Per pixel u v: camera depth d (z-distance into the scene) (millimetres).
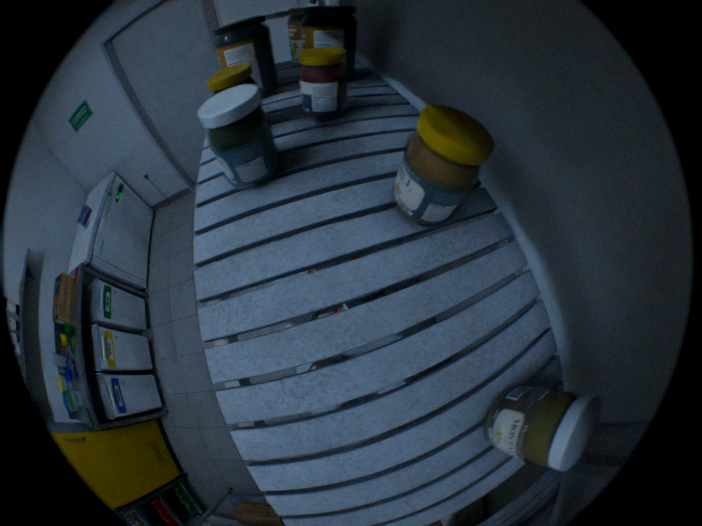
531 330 201
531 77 121
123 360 865
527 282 226
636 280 65
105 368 642
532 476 159
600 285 121
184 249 1697
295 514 111
